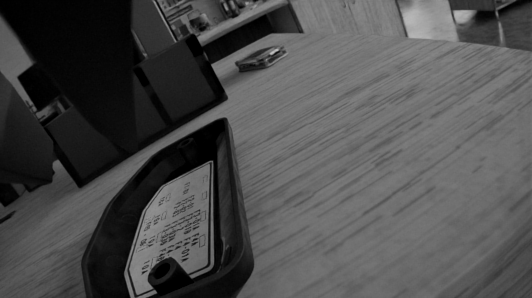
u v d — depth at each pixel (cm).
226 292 7.6
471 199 7.7
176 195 15.1
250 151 16.2
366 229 8.6
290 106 19.0
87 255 11.3
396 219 8.4
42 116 701.1
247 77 30.6
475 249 6.5
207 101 26.2
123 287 10.8
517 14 260.8
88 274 10.1
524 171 7.4
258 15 213.9
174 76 24.8
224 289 7.6
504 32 239.6
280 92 22.1
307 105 17.9
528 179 7.1
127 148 5.5
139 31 24.1
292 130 16.1
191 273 9.9
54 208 25.0
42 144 5.6
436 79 13.9
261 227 10.8
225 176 13.6
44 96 235.3
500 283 7.0
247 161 15.4
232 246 9.5
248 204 12.3
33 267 16.7
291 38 38.9
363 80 17.5
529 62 11.4
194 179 15.7
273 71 28.1
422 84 14.1
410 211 8.4
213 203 13.0
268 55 30.3
